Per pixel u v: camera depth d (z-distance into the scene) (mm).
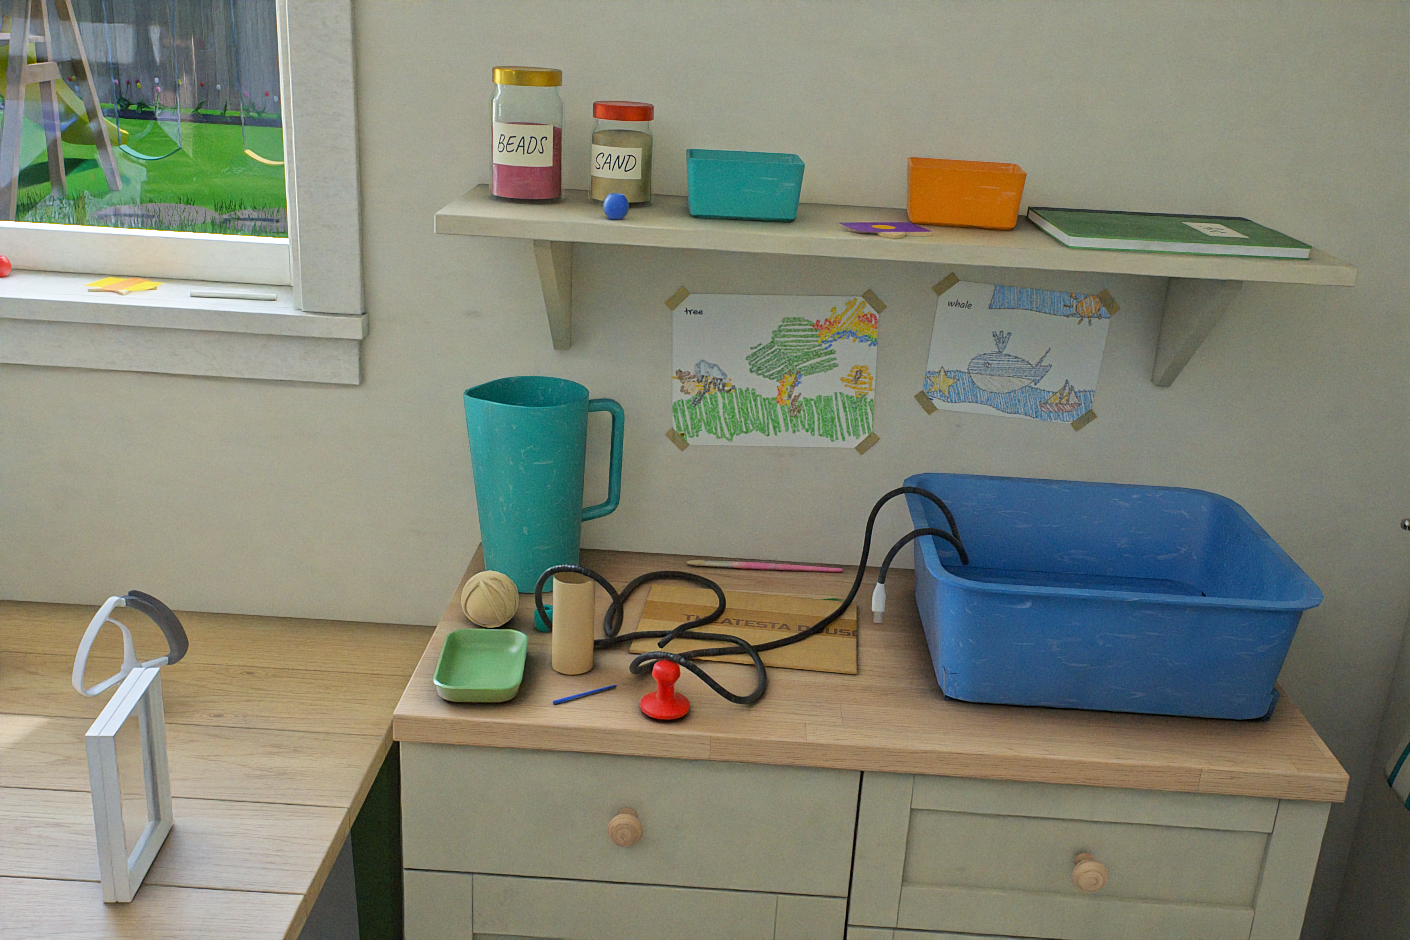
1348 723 1699
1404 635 1653
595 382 1584
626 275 1540
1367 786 1723
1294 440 1579
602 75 1468
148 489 1648
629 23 1449
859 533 1636
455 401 1598
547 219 1307
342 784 1354
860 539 1639
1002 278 1527
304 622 1683
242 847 1249
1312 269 1293
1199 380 1559
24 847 1234
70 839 1248
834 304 1542
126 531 1668
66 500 1657
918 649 1441
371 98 1485
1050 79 1454
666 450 1609
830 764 1260
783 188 1354
